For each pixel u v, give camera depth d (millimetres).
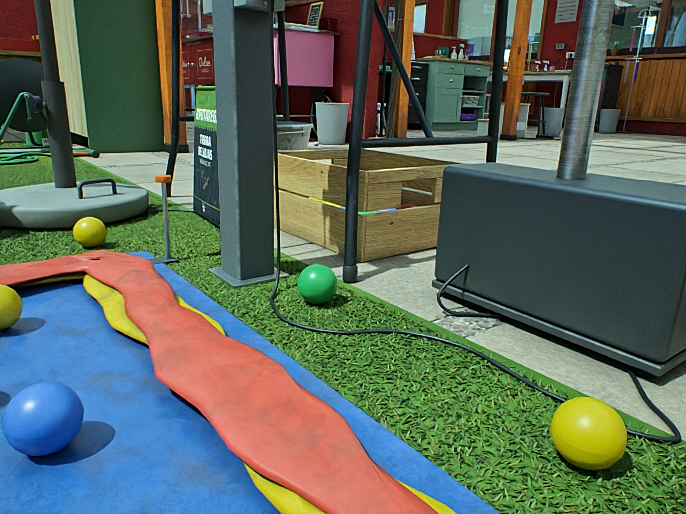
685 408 637
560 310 771
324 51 4003
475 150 3884
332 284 892
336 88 4188
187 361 629
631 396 660
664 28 6721
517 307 831
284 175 1354
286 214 1377
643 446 563
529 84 8171
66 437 500
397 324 848
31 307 857
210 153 1391
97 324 802
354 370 694
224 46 903
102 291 889
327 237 1243
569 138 770
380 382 674
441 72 5976
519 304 826
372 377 676
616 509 475
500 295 852
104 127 2949
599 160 3442
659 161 3504
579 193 721
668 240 640
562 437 510
